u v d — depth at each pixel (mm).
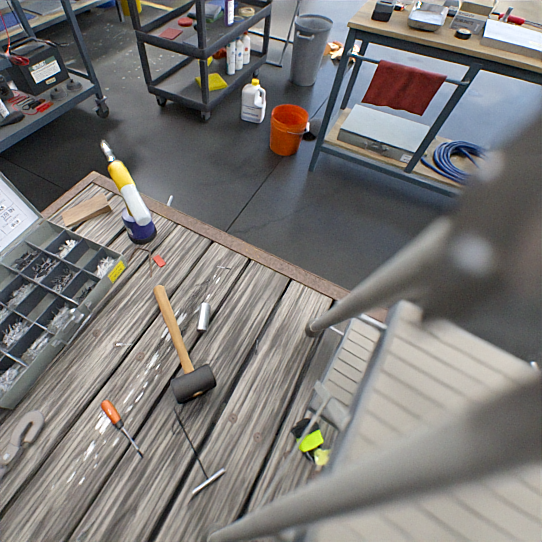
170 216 1010
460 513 243
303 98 2395
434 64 2781
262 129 2147
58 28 3044
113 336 786
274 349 776
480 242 66
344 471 150
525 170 64
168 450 649
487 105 2401
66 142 2021
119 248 941
